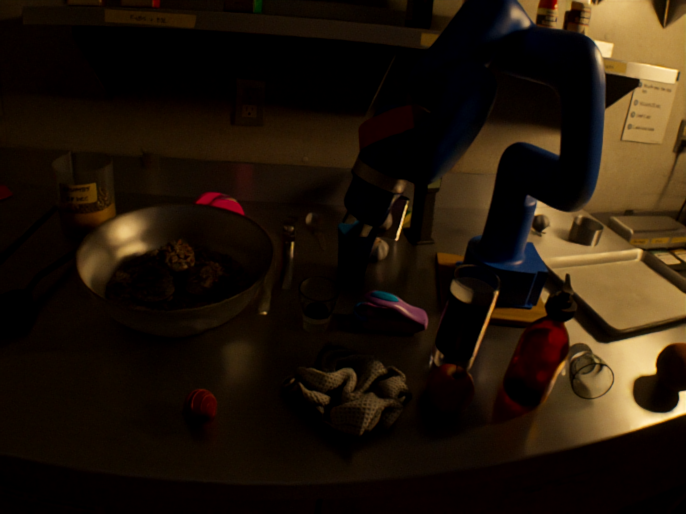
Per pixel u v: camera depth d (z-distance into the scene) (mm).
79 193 729
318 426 434
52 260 678
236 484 354
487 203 1090
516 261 659
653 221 1050
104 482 344
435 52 515
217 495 358
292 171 1013
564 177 522
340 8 920
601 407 450
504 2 500
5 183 941
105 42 863
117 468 346
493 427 434
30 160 947
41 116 934
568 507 471
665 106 1075
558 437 412
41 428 369
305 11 916
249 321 606
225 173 1000
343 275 730
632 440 415
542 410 455
